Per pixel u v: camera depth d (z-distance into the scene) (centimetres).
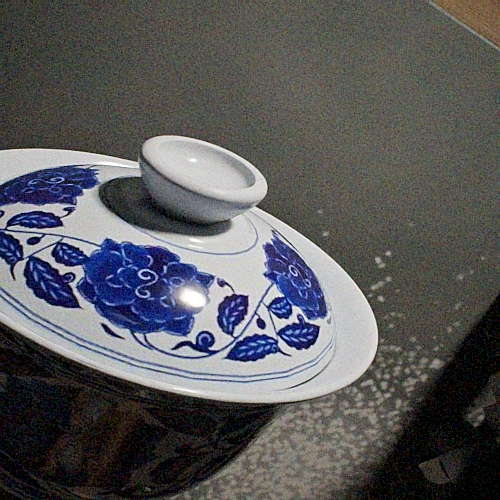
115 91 27.8
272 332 21.8
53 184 23.1
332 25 27.8
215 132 28.2
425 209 28.8
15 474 22.9
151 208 22.6
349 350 23.8
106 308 20.6
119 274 21.0
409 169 28.6
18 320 20.6
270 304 22.2
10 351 20.8
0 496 29.7
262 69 27.9
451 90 28.2
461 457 26.5
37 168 26.3
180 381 20.6
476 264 29.1
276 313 22.1
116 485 22.6
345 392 29.6
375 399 29.7
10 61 27.6
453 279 29.2
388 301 29.2
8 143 28.0
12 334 20.2
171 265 21.5
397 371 29.6
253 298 21.9
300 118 28.2
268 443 29.7
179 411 20.9
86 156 27.3
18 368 21.0
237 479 30.0
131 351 20.4
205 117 28.1
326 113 28.2
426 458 30.1
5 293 20.8
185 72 27.8
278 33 27.8
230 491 30.0
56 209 22.1
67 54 27.6
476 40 28.0
